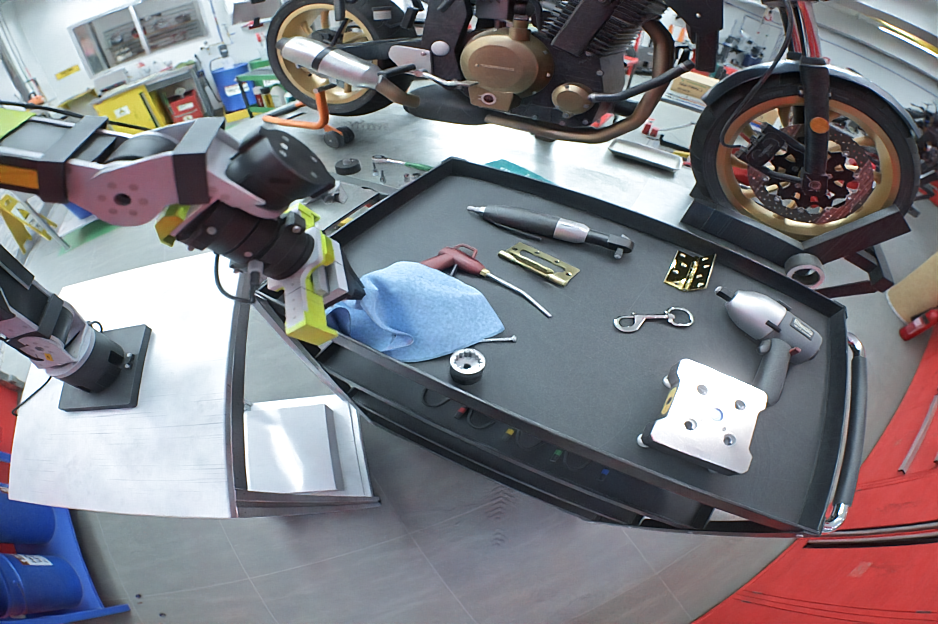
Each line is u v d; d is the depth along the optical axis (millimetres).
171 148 193
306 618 852
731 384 360
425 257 536
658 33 498
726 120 604
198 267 512
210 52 2646
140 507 297
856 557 547
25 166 122
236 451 377
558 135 841
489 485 1178
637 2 415
